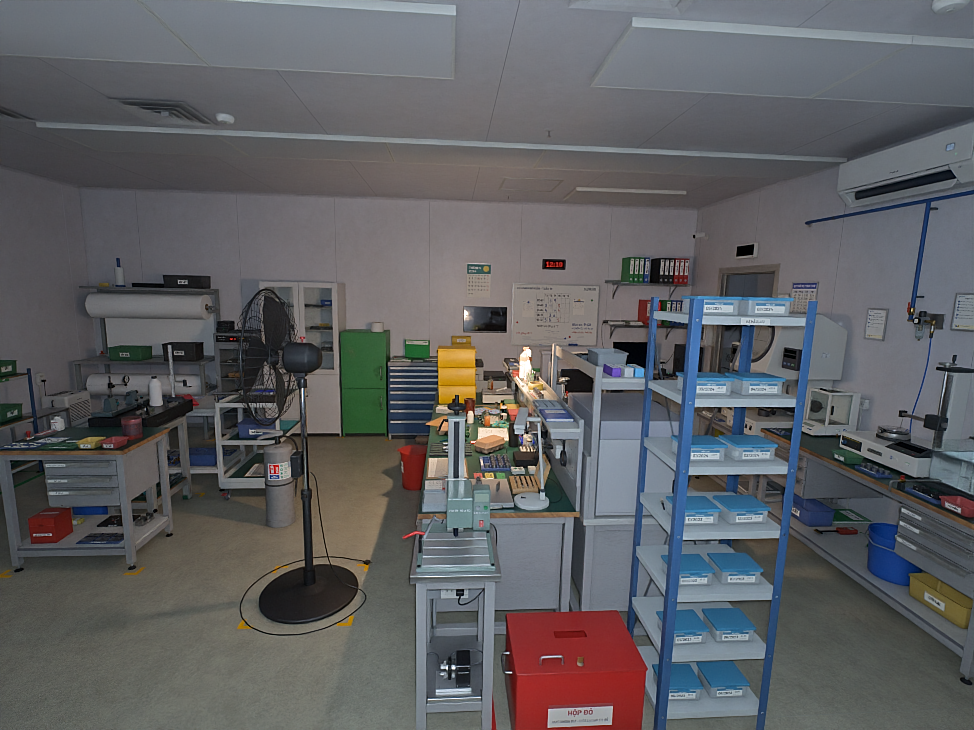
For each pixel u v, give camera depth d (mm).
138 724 2026
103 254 5832
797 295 4449
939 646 2582
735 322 1736
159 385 3838
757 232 5048
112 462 2998
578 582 2555
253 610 2749
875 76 2344
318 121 3262
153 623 2627
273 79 2609
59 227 5418
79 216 5708
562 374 5719
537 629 2141
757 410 4303
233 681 2255
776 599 1922
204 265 5934
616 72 2361
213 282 5972
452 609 2377
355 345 5762
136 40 2149
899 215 3450
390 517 3893
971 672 2316
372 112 3072
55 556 3243
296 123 3312
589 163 4055
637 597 2294
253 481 4128
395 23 1965
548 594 2402
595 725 1952
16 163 4635
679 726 2071
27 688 2192
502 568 2362
